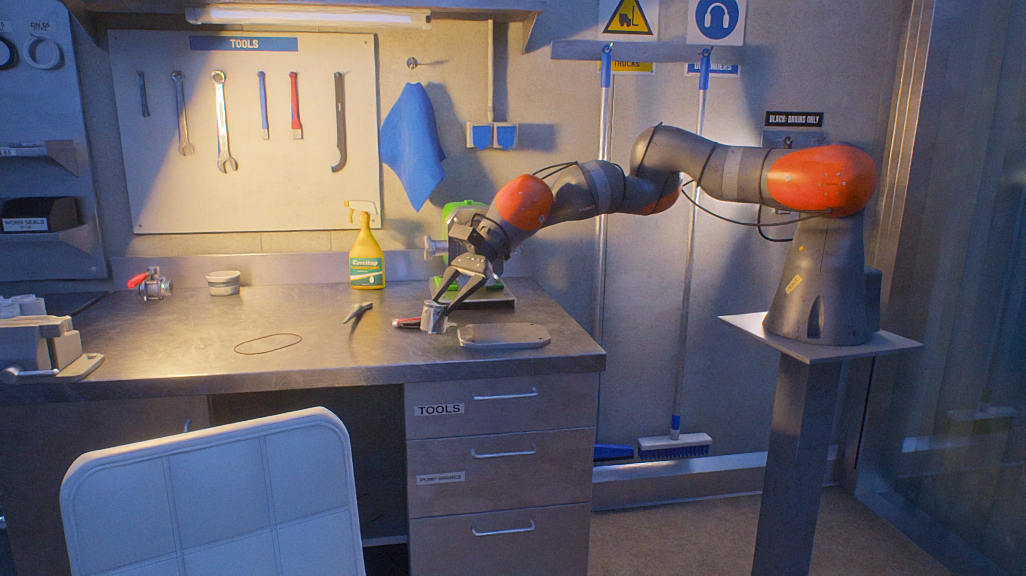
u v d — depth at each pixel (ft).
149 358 4.448
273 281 6.532
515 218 4.770
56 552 4.373
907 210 7.153
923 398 8.456
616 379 7.579
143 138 6.012
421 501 4.755
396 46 6.227
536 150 6.723
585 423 4.824
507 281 6.754
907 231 7.223
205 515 2.655
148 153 6.053
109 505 2.480
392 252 6.666
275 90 6.106
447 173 6.626
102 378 4.085
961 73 6.836
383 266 6.370
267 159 6.253
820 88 7.086
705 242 7.324
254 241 6.468
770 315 5.024
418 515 4.781
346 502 2.983
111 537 2.489
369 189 6.494
